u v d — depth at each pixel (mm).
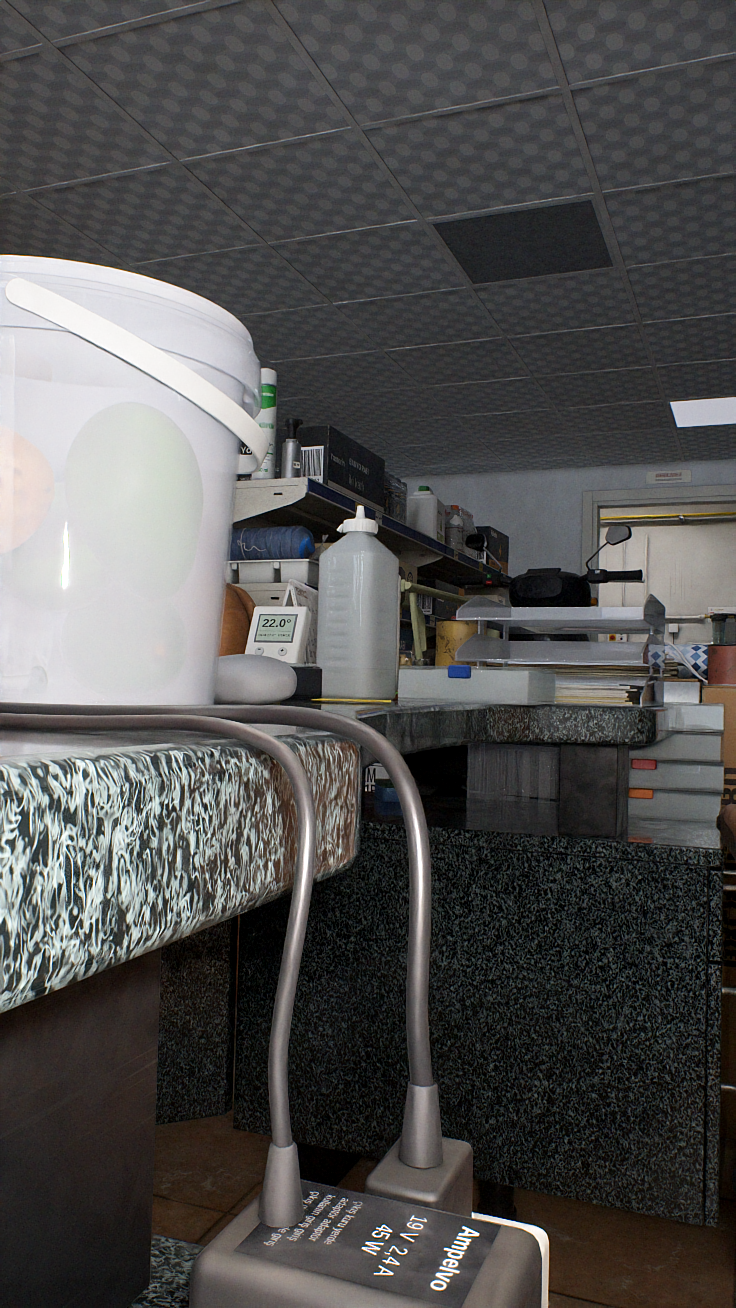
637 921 1321
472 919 1401
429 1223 216
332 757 302
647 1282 1271
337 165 3095
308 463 2891
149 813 211
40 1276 271
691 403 5495
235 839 246
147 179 3211
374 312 4294
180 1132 1662
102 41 2525
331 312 4307
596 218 3392
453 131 2890
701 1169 1279
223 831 241
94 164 3128
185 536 503
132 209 3418
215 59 2587
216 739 253
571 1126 1340
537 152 2991
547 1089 1353
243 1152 1597
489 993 1388
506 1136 1371
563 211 3349
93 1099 292
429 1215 220
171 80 2681
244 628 2152
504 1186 1400
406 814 270
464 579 3728
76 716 275
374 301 4173
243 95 2741
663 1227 1404
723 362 4817
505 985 1380
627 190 3197
